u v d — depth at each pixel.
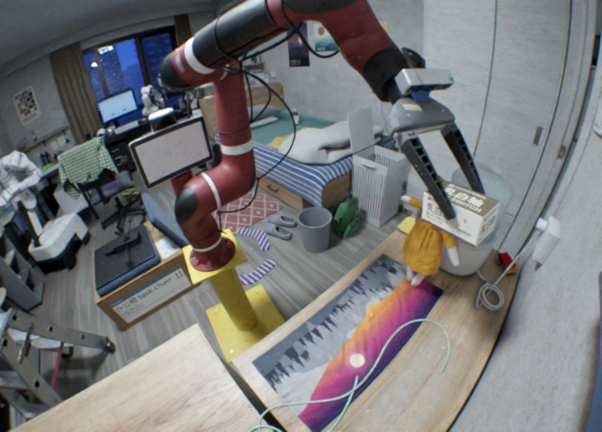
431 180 0.284
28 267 1.385
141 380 0.401
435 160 1.605
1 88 1.571
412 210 1.966
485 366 0.397
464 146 0.304
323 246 1.754
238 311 1.175
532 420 0.128
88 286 1.587
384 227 1.948
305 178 1.852
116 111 3.108
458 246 0.424
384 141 2.194
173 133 0.652
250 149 0.755
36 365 0.889
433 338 0.452
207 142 0.748
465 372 0.375
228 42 0.331
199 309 1.445
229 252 0.979
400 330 0.481
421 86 0.265
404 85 0.266
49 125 2.529
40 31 1.351
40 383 0.518
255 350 0.474
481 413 0.252
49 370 0.935
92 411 0.315
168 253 1.401
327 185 1.794
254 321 1.323
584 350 0.118
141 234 1.460
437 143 1.528
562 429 0.079
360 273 0.622
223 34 0.320
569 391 0.105
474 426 0.238
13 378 0.459
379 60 0.311
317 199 1.841
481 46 0.949
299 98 3.154
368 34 0.306
